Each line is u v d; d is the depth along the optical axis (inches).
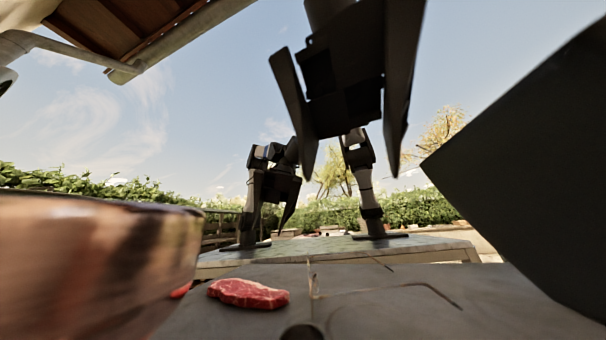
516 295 4.94
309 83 5.62
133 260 2.49
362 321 4.45
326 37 4.11
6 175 35.95
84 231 2.14
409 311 4.69
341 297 5.95
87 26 42.84
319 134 6.44
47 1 32.62
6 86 8.05
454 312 4.44
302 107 4.71
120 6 39.72
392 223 140.87
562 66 2.58
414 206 135.20
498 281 5.96
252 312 5.41
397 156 3.06
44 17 38.45
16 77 7.44
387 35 3.13
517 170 3.78
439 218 128.89
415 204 138.85
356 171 16.12
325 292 6.49
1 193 20.41
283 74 4.47
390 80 3.24
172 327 4.87
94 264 2.13
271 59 4.36
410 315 4.50
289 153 12.66
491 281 6.02
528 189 3.70
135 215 2.65
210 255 16.69
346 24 3.64
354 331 4.08
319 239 23.40
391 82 3.23
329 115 5.63
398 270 8.24
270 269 10.59
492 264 7.74
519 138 3.50
